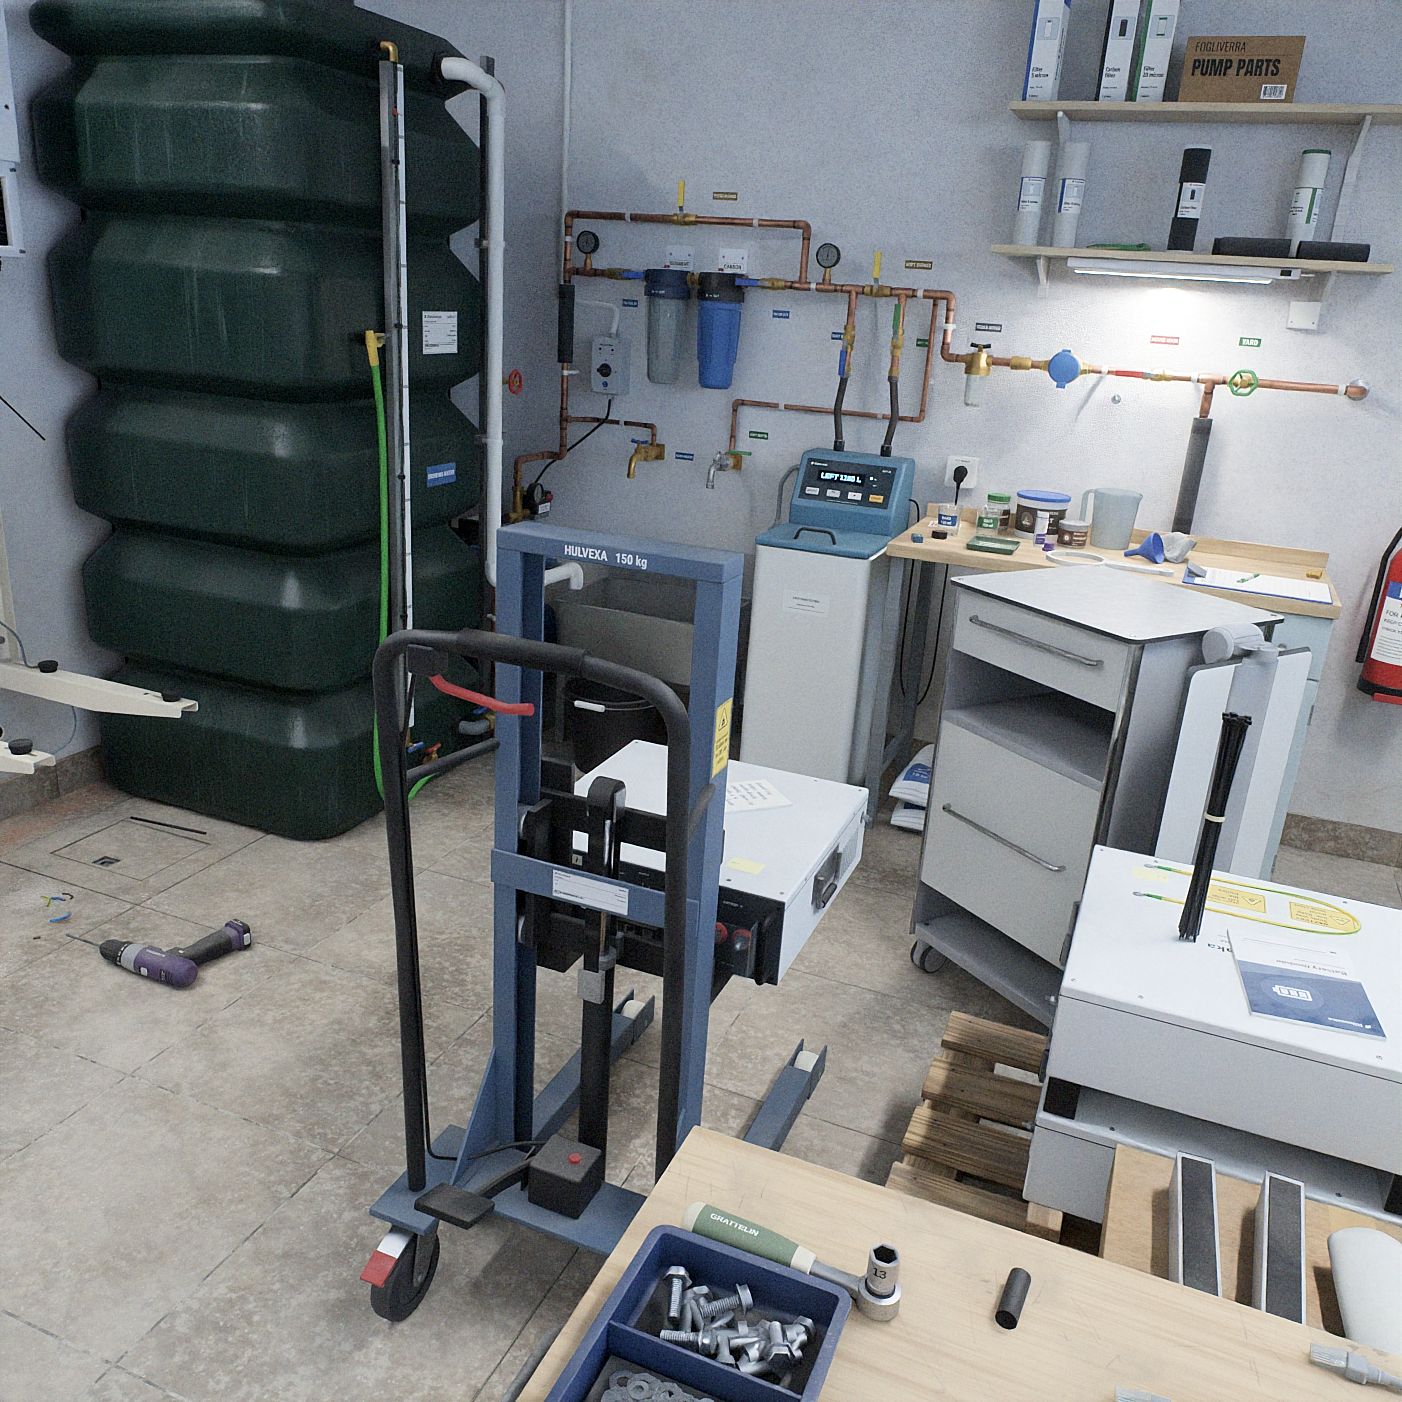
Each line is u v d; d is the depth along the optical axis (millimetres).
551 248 3714
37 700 3052
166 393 2824
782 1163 875
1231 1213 1359
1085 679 2099
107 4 2513
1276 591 2738
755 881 1684
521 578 1541
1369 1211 1403
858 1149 2052
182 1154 1938
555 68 3549
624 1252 786
